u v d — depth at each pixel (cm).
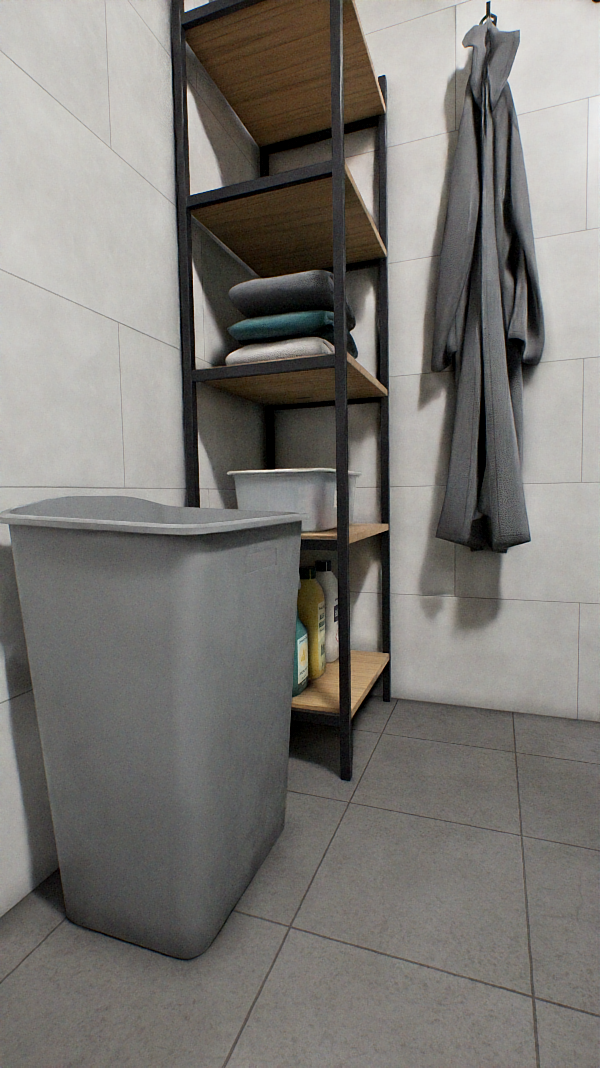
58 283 81.6
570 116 123.9
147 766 63.2
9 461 73.6
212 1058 54.1
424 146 135.6
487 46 123.1
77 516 79.0
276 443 155.6
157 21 104.8
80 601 63.5
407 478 143.0
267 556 93.7
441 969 63.7
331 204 111.9
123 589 61.0
